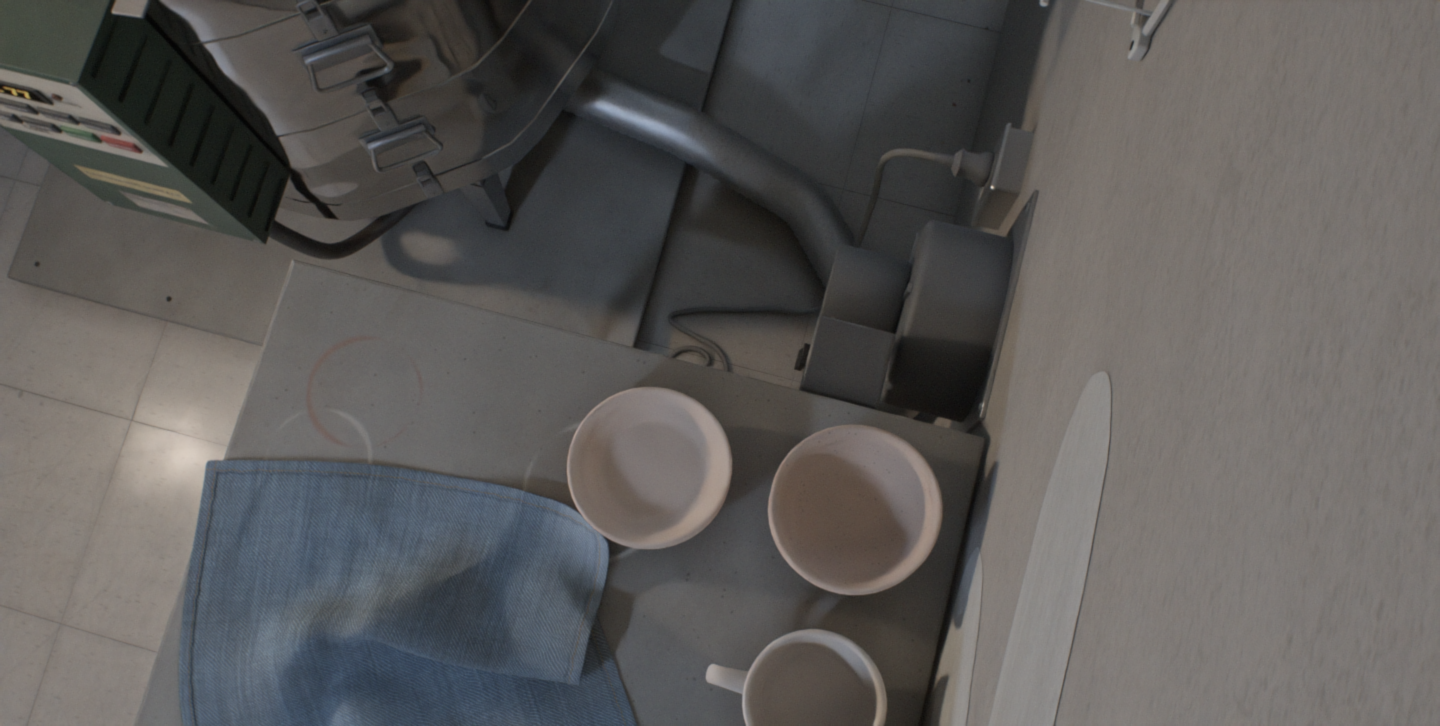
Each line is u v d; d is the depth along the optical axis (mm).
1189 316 533
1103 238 758
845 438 928
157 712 961
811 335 1935
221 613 973
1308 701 328
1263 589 378
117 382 1936
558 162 1946
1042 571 683
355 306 1020
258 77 1308
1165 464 511
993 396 1039
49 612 1872
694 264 1959
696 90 1965
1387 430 323
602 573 972
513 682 959
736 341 1934
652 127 1877
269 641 957
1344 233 386
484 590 963
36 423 1926
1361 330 356
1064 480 687
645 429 976
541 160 1947
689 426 970
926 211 1969
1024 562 740
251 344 1944
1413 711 274
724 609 970
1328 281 390
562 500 987
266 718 953
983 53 2017
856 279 1138
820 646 937
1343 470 344
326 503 987
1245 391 439
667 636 967
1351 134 401
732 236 1966
